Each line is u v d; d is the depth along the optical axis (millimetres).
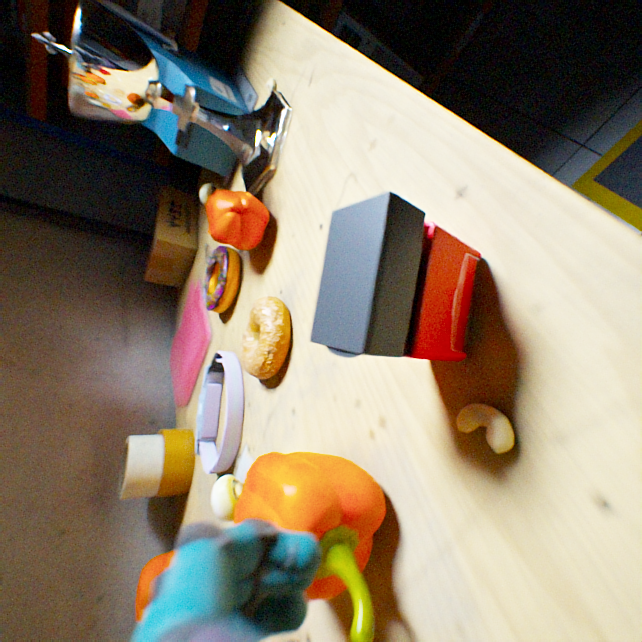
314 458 205
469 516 153
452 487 162
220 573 74
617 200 825
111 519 540
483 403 156
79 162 1140
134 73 346
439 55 1290
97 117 366
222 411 455
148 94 367
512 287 153
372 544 190
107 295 829
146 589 383
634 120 825
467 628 146
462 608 149
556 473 128
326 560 165
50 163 1061
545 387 135
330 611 218
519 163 160
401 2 1131
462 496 157
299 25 443
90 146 1183
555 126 981
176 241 747
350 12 1475
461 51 1263
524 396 141
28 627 426
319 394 268
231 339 471
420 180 212
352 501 175
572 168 925
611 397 118
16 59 1306
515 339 148
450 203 190
